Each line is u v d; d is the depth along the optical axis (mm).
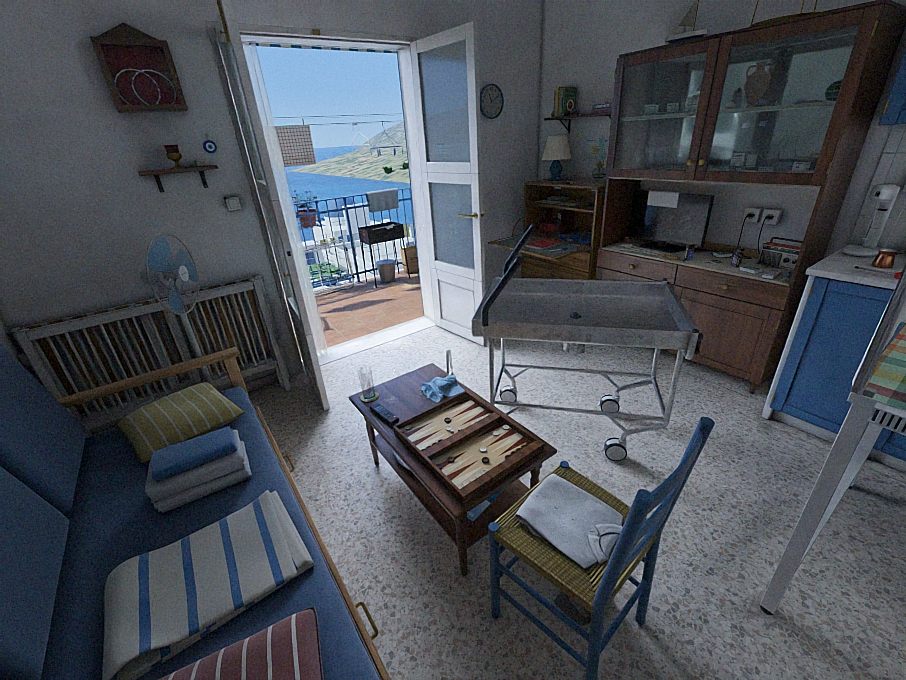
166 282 2062
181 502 1423
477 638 1376
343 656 986
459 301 3298
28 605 1021
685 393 2534
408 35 2713
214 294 2421
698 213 2599
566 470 1433
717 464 2000
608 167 2750
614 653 1312
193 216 2348
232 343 2645
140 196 2181
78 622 1098
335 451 2253
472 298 3162
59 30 1829
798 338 2015
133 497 1486
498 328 1818
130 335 2308
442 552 1668
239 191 2441
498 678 1271
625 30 2793
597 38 2964
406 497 1934
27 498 1226
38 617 1028
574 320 1964
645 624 1383
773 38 1889
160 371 1979
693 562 1566
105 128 2018
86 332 2132
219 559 1223
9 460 1261
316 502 1941
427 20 2753
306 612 1010
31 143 1891
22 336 1988
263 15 2233
